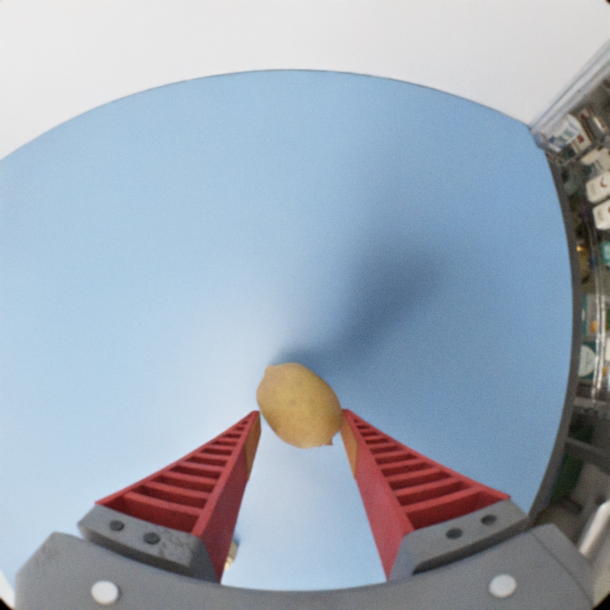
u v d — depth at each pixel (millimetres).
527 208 227
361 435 124
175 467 86
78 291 229
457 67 196
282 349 219
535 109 203
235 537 201
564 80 130
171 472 81
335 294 223
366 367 217
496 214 227
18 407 216
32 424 214
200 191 234
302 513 204
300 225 229
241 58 228
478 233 225
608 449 525
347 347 218
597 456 336
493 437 206
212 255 228
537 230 225
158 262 229
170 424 214
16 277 234
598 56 69
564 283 218
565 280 218
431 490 70
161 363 220
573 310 218
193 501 69
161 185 237
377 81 245
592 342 660
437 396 212
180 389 218
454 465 204
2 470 203
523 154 235
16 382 220
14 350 224
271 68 247
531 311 217
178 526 59
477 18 117
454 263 223
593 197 532
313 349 219
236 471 96
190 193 235
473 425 208
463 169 232
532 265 221
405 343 218
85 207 238
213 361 219
